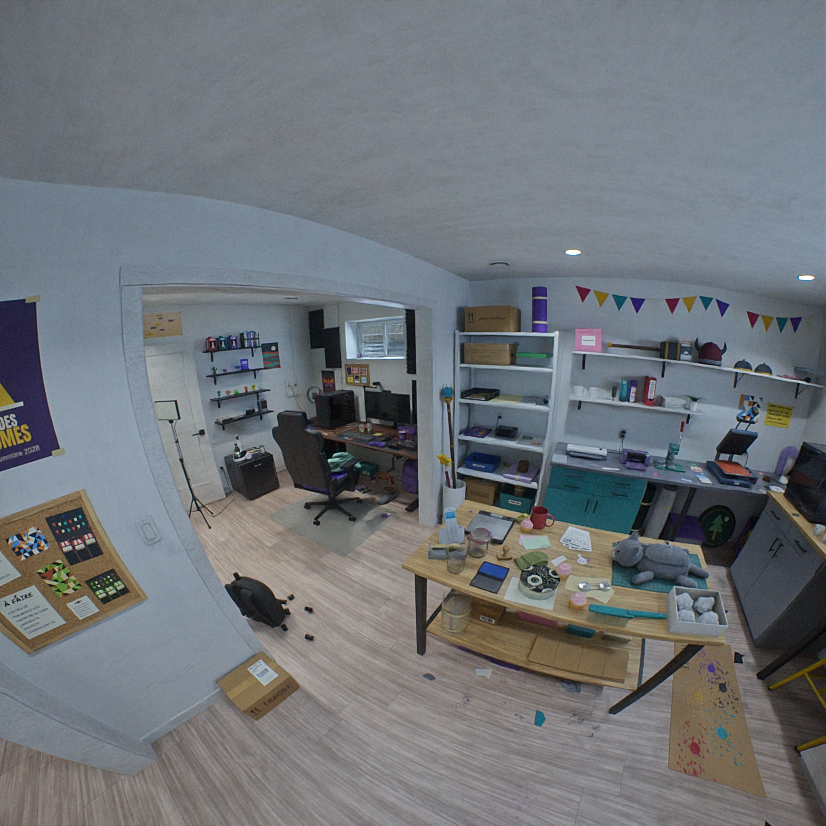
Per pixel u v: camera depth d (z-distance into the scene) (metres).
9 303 0.289
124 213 0.484
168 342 2.415
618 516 1.929
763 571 0.926
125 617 0.600
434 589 1.885
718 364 1.479
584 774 0.460
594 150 0.486
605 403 2.258
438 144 0.579
